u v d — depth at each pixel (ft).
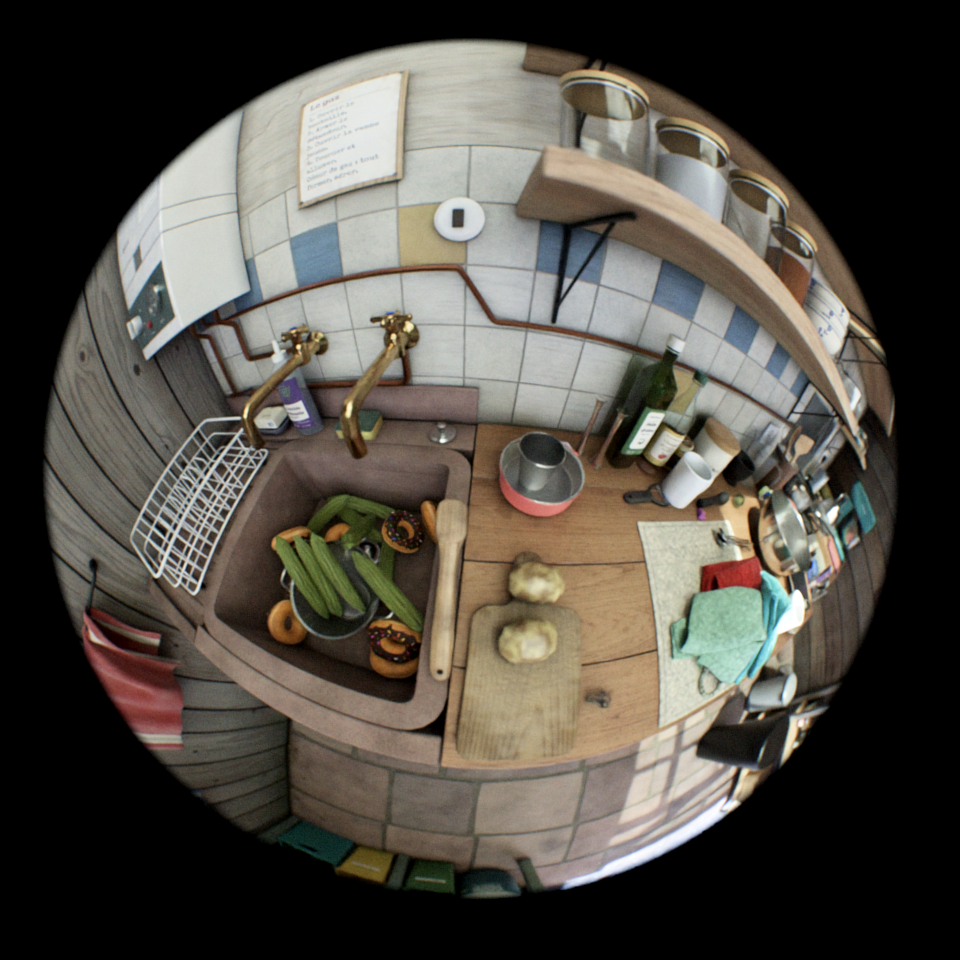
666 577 1.010
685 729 1.456
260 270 0.839
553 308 1.110
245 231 0.574
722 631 0.601
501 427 1.751
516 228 0.797
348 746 1.742
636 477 1.490
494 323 1.175
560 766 1.630
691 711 0.465
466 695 0.688
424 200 0.693
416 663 1.165
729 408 1.291
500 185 0.618
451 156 0.490
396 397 1.630
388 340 1.097
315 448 1.572
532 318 1.173
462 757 0.519
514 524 1.259
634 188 0.202
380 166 0.481
